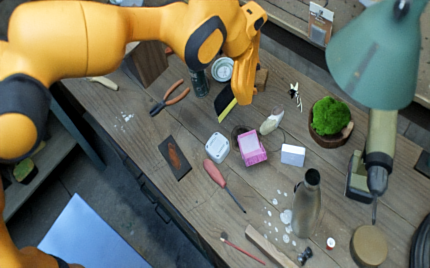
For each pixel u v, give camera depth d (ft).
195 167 3.343
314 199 2.290
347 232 2.792
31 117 1.533
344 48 1.571
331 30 2.852
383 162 2.190
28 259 2.239
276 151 3.271
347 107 3.131
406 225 2.737
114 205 6.421
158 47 3.788
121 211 6.333
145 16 2.253
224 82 3.803
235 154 3.335
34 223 6.538
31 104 1.533
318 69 3.452
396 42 1.410
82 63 1.718
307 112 3.421
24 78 1.524
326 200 2.953
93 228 3.310
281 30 3.508
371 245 2.557
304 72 3.653
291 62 3.716
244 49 2.470
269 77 3.724
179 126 3.619
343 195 2.947
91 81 4.149
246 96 2.578
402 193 2.864
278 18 3.256
